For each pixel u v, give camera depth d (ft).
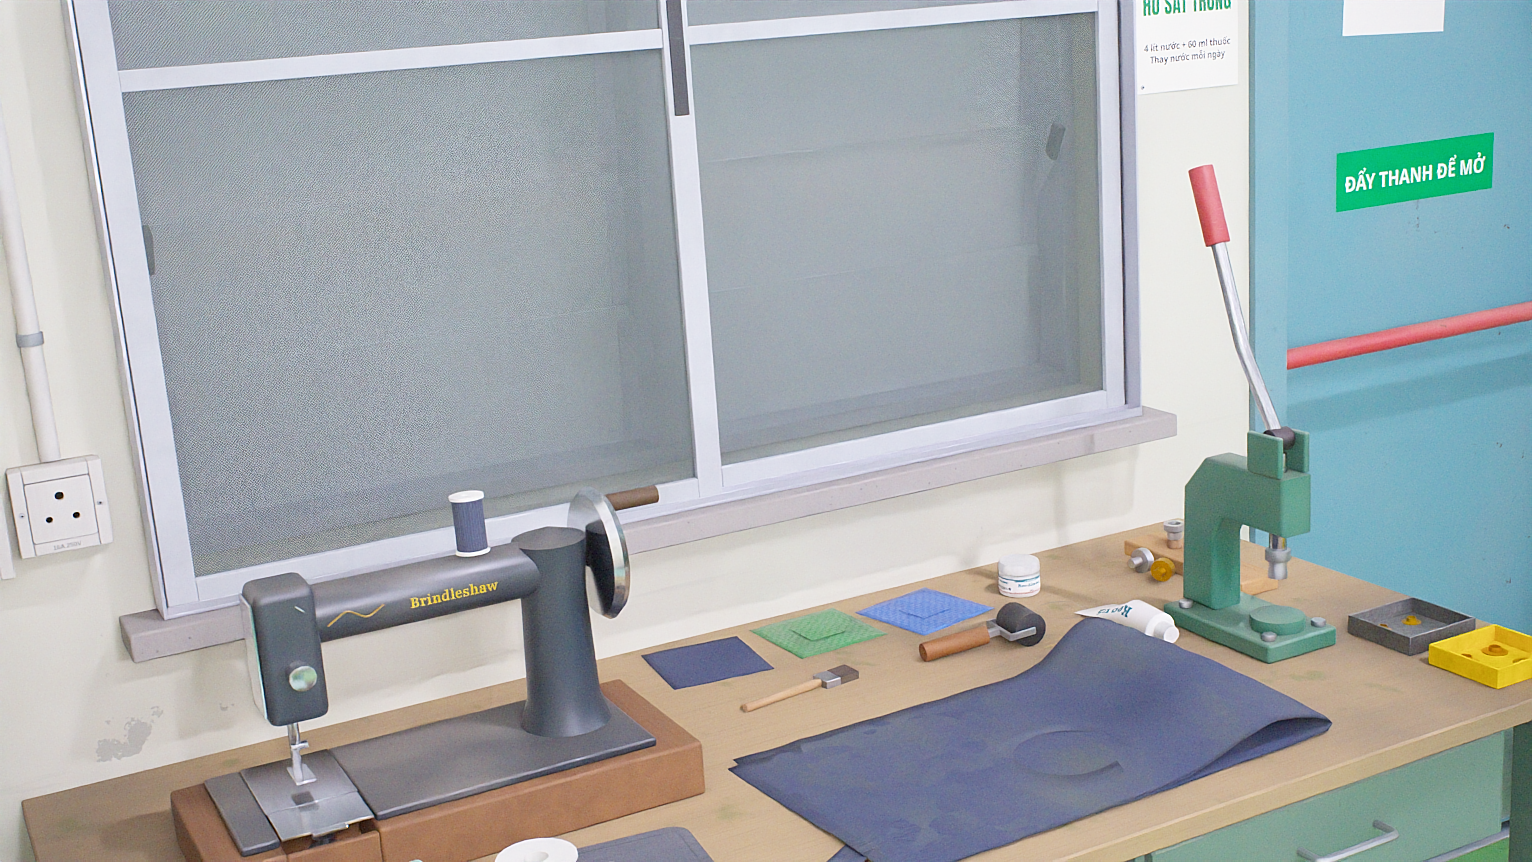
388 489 6.161
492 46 6.025
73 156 5.607
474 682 6.583
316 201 5.867
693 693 6.393
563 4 6.132
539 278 6.280
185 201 5.670
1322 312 8.991
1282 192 7.929
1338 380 9.131
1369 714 5.828
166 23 5.545
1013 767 5.571
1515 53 9.291
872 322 7.044
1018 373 7.795
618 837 5.333
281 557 6.033
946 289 7.647
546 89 6.164
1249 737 5.691
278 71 5.713
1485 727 5.772
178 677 6.067
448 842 5.195
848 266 7.428
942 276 7.163
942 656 6.544
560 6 6.132
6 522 5.715
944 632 6.819
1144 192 7.617
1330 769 5.468
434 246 6.081
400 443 6.154
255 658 5.128
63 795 5.899
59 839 5.577
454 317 6.157
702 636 6.954
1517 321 9.215
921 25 6.879
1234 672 5.913
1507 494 9.900
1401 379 9.343
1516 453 9.872
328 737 6.225
